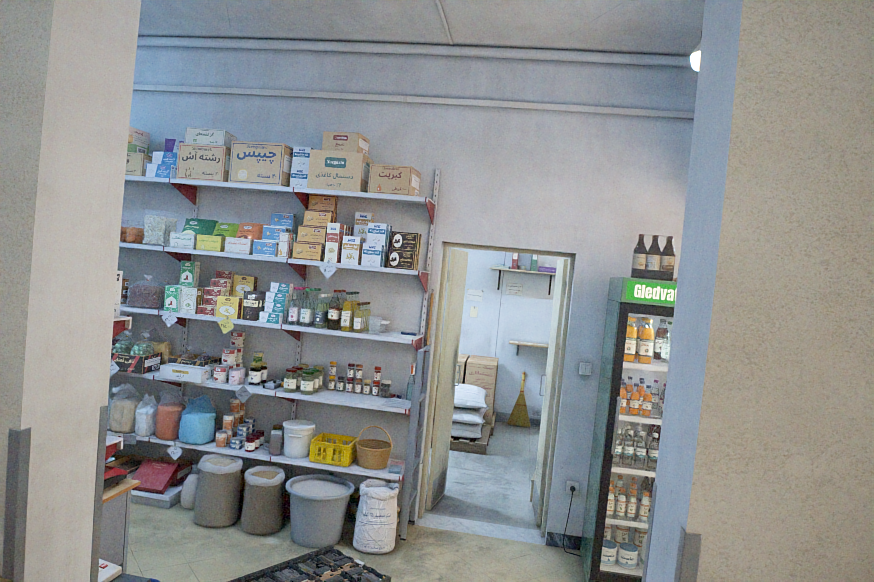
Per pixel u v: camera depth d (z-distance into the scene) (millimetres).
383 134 4538
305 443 4346
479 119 4428
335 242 4224
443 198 4478
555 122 4346
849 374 924
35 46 1128
